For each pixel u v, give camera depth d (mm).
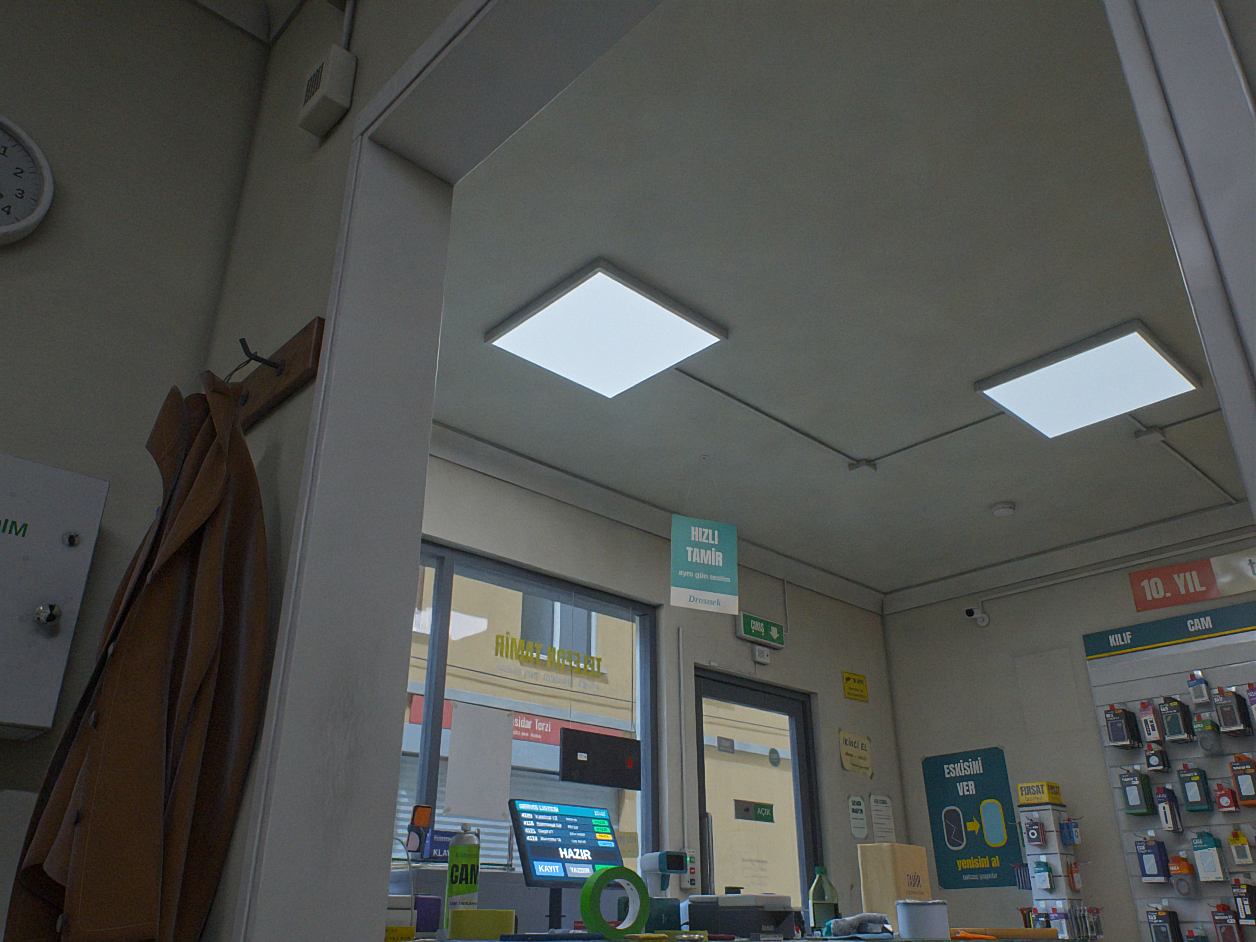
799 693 5347
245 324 1717
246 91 2091
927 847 5446
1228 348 485
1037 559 5402
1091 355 3457
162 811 1088
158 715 1128
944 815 5426
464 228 2892
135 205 1832
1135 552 5073
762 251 2988
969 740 5447
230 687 1235
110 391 1693
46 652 1384
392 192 1516
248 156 2042
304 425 1375
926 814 5506
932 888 5358
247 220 1904
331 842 1135
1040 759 5133
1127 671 4925
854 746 5461
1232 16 541
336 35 1823
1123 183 2713
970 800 5343
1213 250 503
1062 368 3537
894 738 5764
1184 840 4529
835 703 5464
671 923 1909
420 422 1415
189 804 1117
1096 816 4854
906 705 5793
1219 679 4615
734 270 3075
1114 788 4821
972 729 5452
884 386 3730
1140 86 563
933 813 5476
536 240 2942
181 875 1089
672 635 4712
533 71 1397
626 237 2929
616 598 4607
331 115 1643
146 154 1881
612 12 1307
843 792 5263
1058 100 2442
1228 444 4172
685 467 4388
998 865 5133
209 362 1813
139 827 1063
